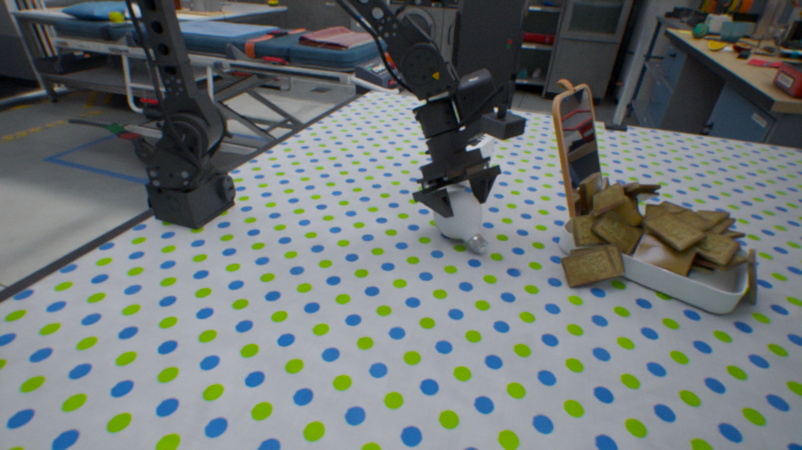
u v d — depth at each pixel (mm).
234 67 2024
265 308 537
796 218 797
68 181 2413
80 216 2103
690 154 1062
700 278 616
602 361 486
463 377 459
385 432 402
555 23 4438
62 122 3221
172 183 652
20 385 429
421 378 456
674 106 2337
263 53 1959
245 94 4072
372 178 872
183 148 608
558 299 574
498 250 668
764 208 827
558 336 516
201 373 450
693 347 509
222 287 568
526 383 456
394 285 585
